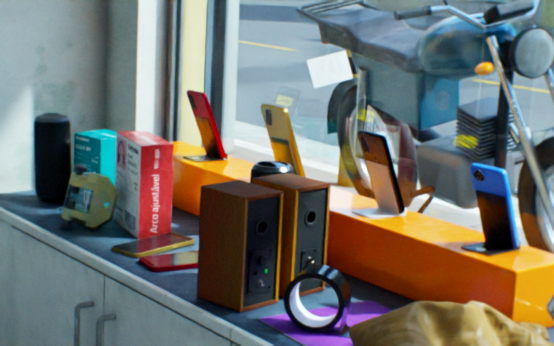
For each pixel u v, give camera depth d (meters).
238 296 1.774
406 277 1.894
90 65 2.772
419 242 1.862
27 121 2.698
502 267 1.722
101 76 2.797
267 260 1.790
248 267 1.775
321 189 1.868
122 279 1.966
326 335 1.690
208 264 1.817
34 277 2.263
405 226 1.945
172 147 2.180
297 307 1.728
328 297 1.881
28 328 2.308
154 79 2.719
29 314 2.298
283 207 1.843
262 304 1.810
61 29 2.705
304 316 1.726
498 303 1.734
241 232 1.752
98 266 2.034
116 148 2.290
